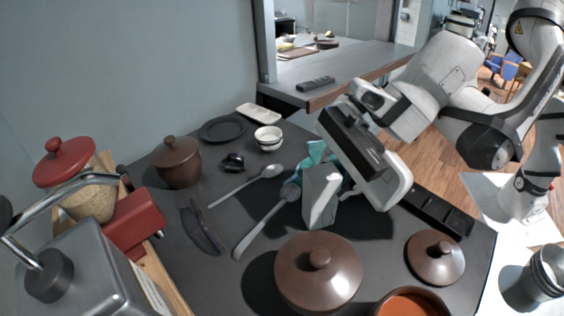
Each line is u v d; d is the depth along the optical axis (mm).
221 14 653
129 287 149
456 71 245
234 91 840
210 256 411
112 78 512
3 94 310
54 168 182
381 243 420
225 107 845
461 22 1996
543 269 243
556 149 431
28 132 389
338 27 1999
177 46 607
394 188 313
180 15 565
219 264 399
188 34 612
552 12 182
